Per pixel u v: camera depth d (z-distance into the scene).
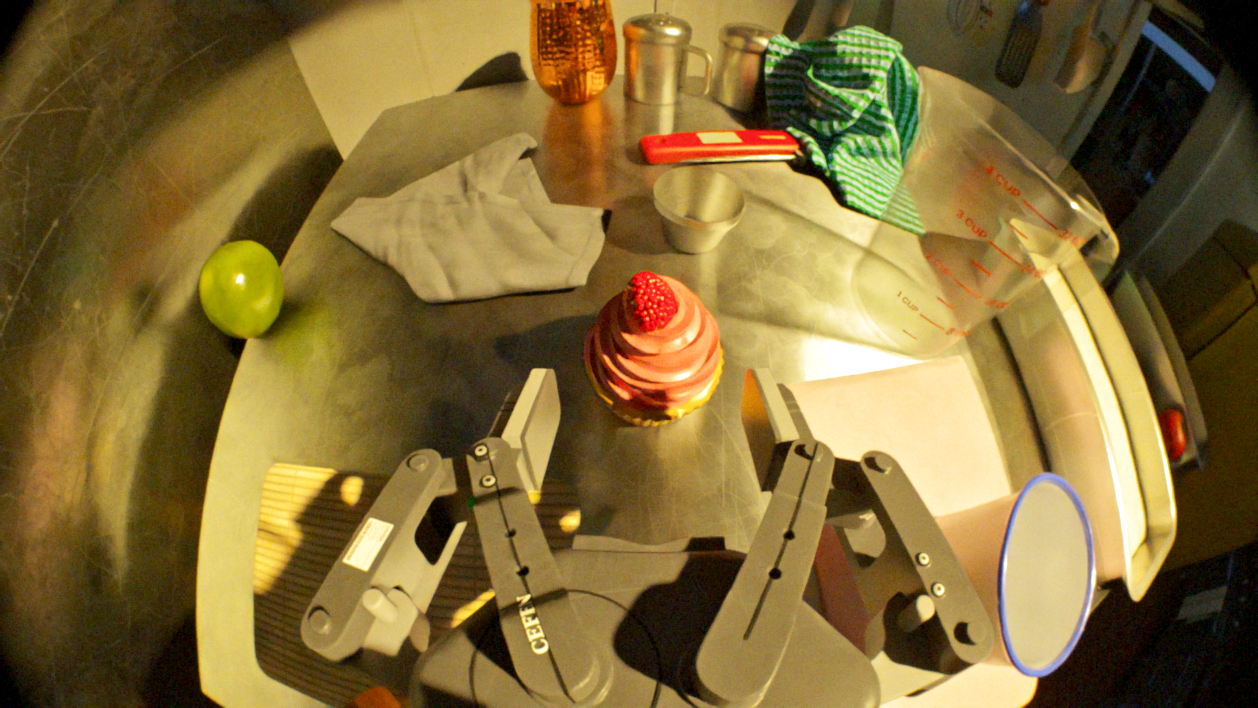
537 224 0.256
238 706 0.094
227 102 0.196
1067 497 0.087
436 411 0.195
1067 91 0.235
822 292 0.232
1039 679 0.539
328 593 0.056
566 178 0.286
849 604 0.143
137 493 0.129
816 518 0.066
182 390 0.195
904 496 0.071
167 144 0.140
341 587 0.057
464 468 0.095
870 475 0.078
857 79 0.239
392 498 0.079
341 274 0.245
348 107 0.389
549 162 0.298
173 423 0.181
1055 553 0.091
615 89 0.372
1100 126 1.540
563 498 0.172
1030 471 0.165
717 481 0.178
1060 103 0.283
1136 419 0.127
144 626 0.090
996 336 0.218
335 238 0.266
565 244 0.246
